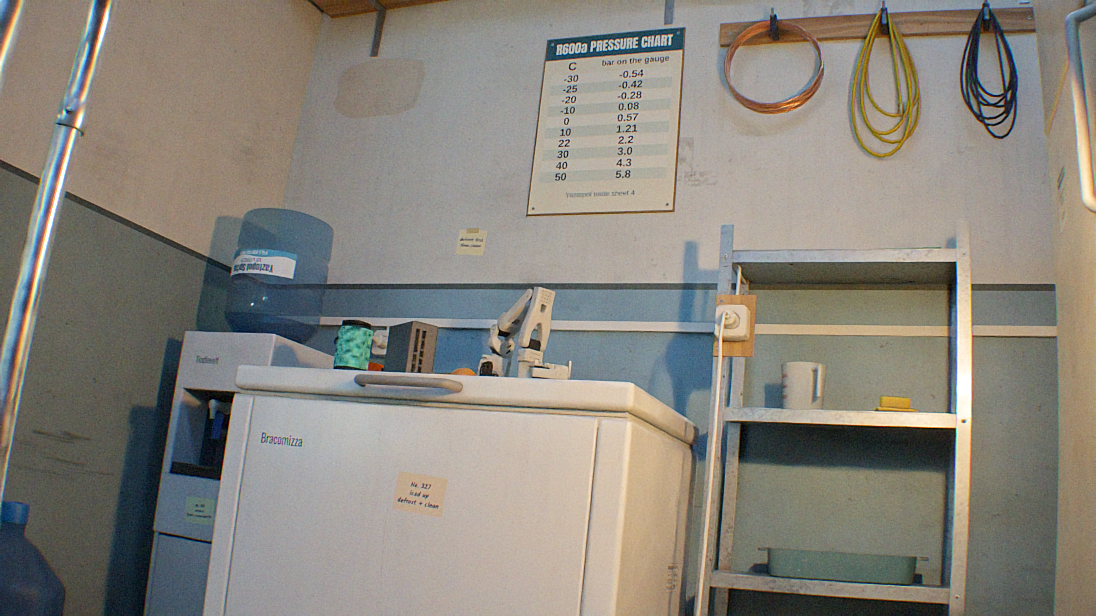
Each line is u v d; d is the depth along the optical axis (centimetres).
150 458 239.6
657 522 181.9
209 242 262.5
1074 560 128.4
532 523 165.4
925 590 174.9
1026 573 191.2
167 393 246.3
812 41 239.4
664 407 185.9
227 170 269.3
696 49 256.1
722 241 209.8
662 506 185.3
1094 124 119.3
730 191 241.2
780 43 247.4
